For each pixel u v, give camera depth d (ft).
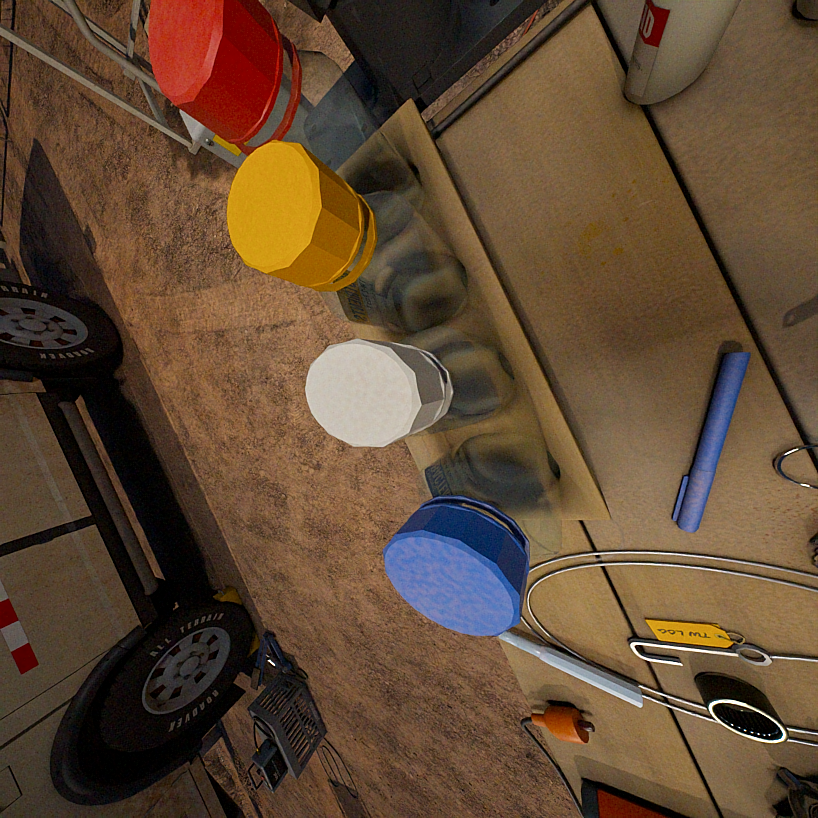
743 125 0.414
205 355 4.987
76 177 5.955
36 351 5.491
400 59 0.525
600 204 0.511
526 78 0.522
